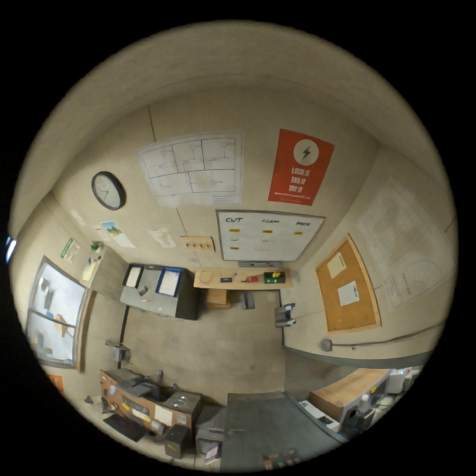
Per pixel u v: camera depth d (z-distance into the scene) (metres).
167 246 1.085
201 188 0.621
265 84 0.175
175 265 1.413
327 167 0.450
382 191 0.321
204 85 0.186
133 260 1.410
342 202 0.600
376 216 0.398
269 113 0.305
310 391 0.890
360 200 0.510
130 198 0.635
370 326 0.331
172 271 1.403
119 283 1.280
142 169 0.491
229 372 1.302
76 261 0.806
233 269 1.379
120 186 0.538
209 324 1.791
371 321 0.341
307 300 1.153
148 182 0.562
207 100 0.265
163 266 1.443
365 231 0.496
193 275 1.634
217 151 0.460
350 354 0.392
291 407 0.556
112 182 0.475
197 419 0.539
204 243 1.002
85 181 0.427
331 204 0.631
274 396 0.890
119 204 0.614
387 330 0.213
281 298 1.942
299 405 0.571
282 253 1.092
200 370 1.301
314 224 0.775
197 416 0.580
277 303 1.991
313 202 0.644
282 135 0.376
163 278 1.342
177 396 0.786
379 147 0.226
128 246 1.115
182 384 1.100
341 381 0.763
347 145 0.319
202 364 1.369
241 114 0.320
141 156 0.430
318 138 0.347
